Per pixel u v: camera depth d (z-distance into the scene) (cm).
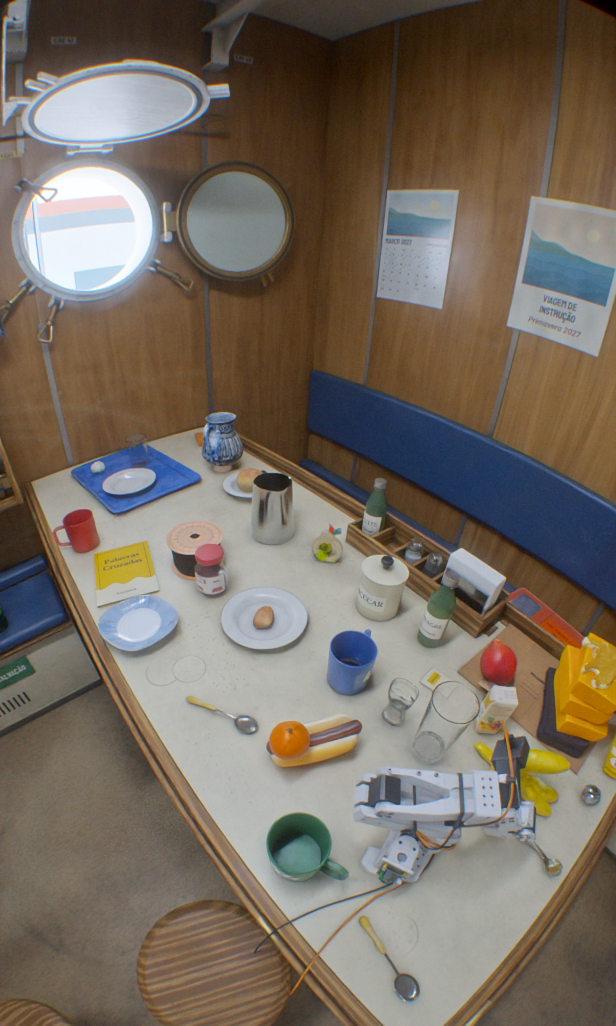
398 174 93.5
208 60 60.0
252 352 152.3
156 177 85.5
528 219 75.9
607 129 43.5
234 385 157.5
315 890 49.4
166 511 112.0
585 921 96.4
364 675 68.4
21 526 135.1
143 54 50.4
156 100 48.6
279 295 141.3
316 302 152.7
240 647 79.2
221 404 159.7
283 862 51.7
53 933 91.6
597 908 98.8
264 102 79.8
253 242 113.3
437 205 92.1
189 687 72.1
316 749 60.5
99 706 151.0
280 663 76.9
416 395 140.8
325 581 93.5
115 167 75.2
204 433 116.7
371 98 78.0
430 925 45.7
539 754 53.5
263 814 57.0
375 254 119.9
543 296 86.9
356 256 126.0
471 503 139.2
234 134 85.5
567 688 61.2
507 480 123.5
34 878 102.6
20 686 128.8
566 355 91.8
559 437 106.2
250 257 116.9
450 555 83.1
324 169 110.0
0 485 102.7
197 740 65.0
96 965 87.3
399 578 79.1
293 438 195.1
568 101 44.1
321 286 146.3
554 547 119.7
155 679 72.9
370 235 116.4
